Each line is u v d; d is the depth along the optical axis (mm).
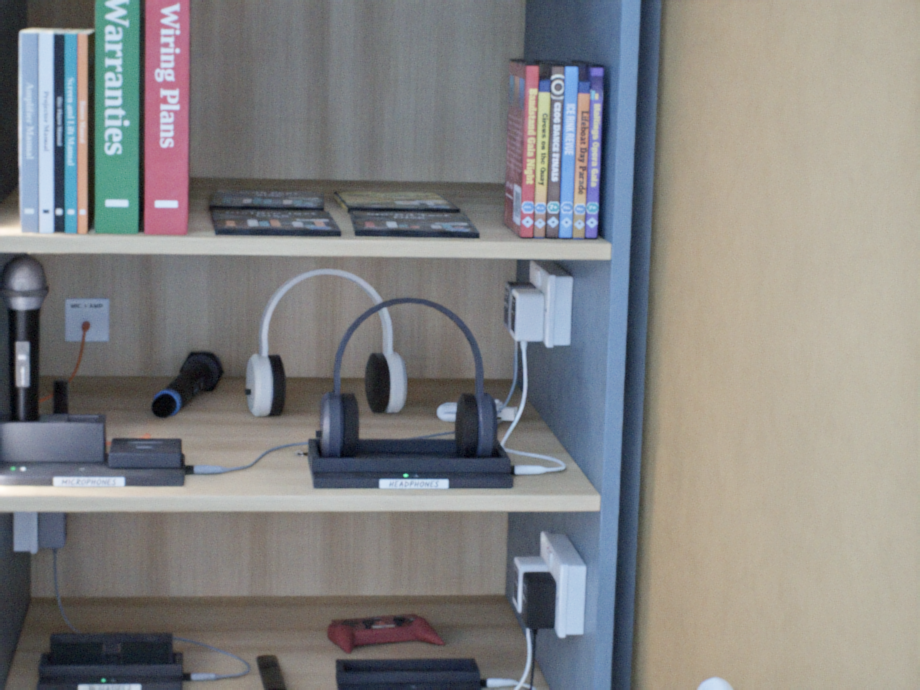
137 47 2146
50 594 2911
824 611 1636
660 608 2230
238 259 2861
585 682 2352
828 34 1638
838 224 1609
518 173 2254
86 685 2518
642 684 2319
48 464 2283
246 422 2590
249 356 2887
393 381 2628
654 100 2283
